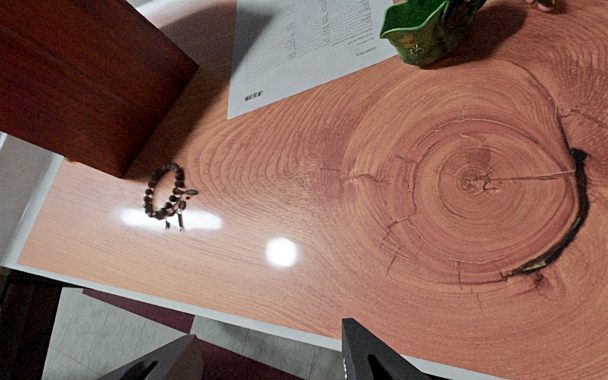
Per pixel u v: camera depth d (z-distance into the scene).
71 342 1.776
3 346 0.824
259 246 0.404
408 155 0.357
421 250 0.315
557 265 0.263
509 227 0.288
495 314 0.270
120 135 0.567
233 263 0.412
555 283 0.259
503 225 0.291
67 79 0.481
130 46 0.521
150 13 0.813
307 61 0.486
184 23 0.711
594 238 0.259
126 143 0.579
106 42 0.497
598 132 0.284
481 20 0.377
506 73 0.340
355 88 0.426
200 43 0.648
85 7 0.462
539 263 0.269
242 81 0.540
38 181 0.756
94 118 0.527
